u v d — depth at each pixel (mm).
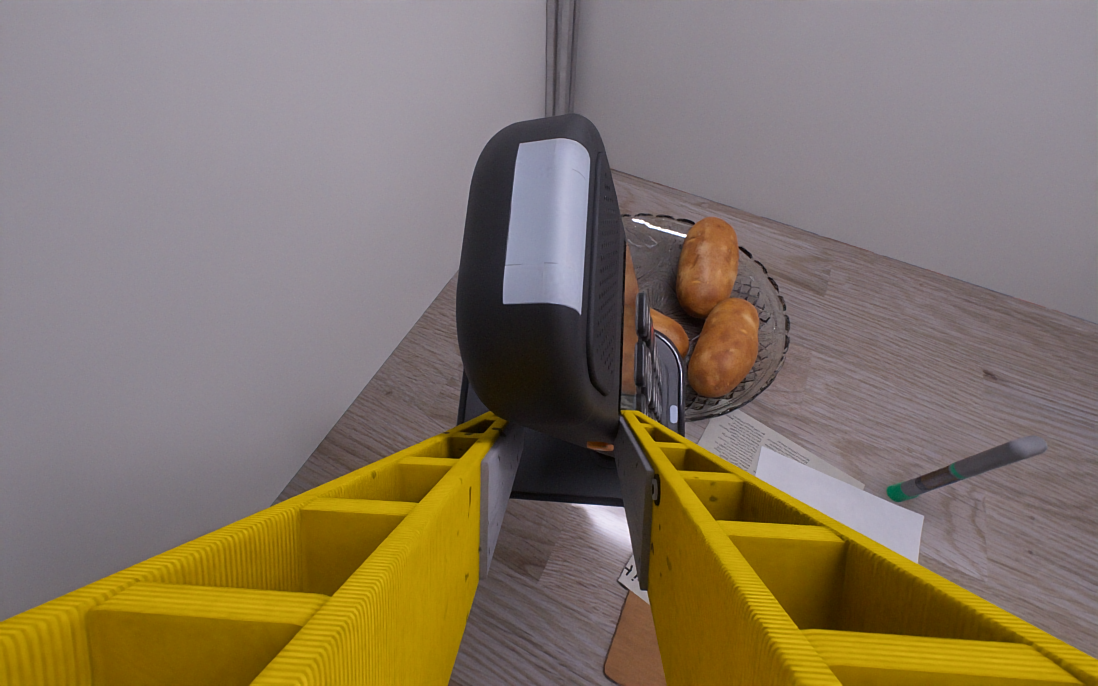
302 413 405
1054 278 520
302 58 276
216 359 304
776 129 531
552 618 372
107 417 255
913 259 576
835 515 413
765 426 461
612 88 581
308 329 371
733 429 460
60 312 217
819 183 556
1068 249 492
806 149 533
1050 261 508
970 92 429
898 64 437
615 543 402
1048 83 401
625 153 645
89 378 239
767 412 471
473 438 66
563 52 543
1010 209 487
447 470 52
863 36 433
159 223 240
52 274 208
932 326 532
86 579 281
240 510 381
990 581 391
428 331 518
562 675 352
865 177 528
